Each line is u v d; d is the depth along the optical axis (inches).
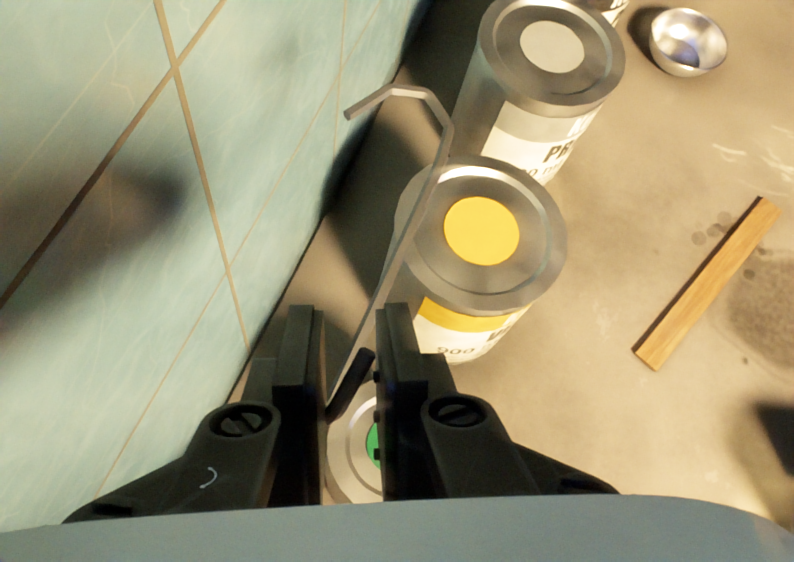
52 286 7.10
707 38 25.87
